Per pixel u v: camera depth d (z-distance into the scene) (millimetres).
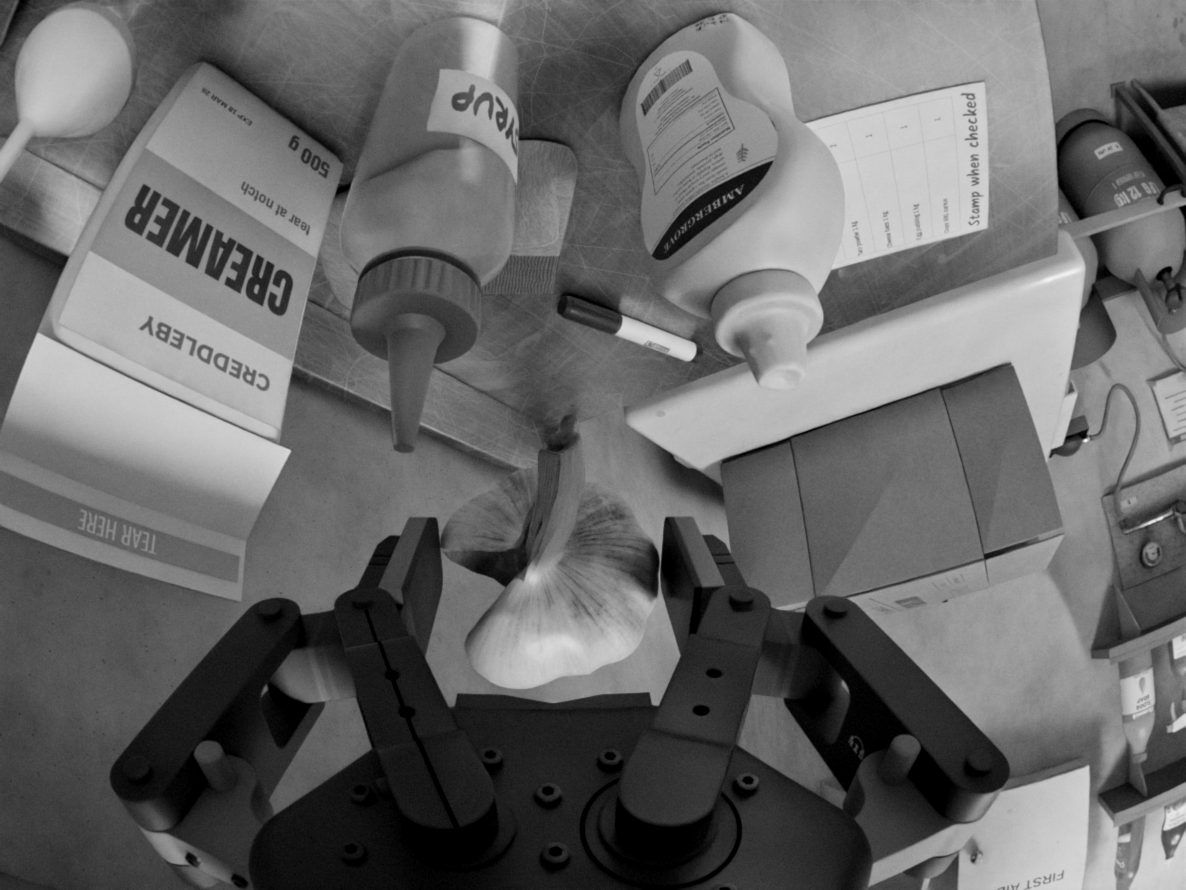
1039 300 469
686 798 64
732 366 570
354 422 477
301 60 249
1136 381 1087
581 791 75
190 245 215
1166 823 609
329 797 69
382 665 90
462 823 60
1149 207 818
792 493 693
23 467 157
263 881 54
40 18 146
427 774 67
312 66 254
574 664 142
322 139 302
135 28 191
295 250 272
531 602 137
